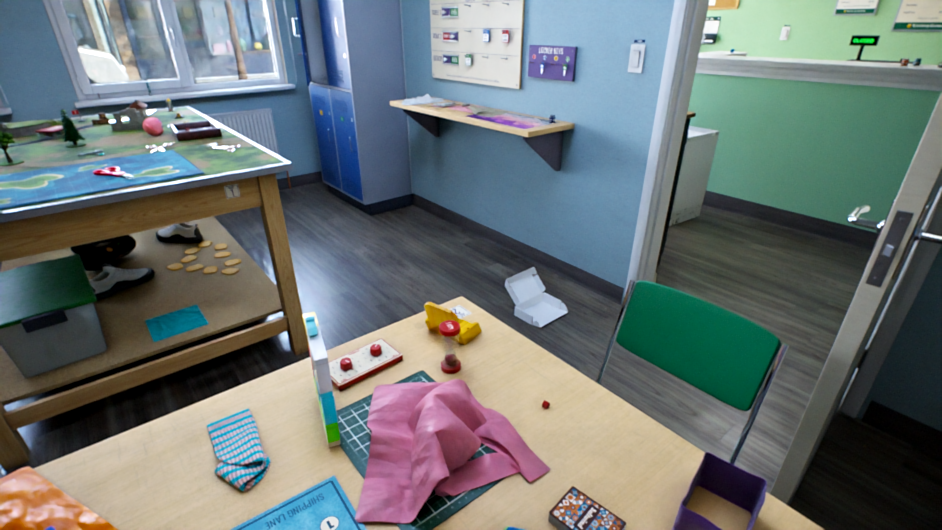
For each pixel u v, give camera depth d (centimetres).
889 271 90.2
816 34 468.2
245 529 68.2
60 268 202.9
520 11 256.6
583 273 278.8
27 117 327.0
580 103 246.4
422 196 394.9
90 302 180.6
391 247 332.9
